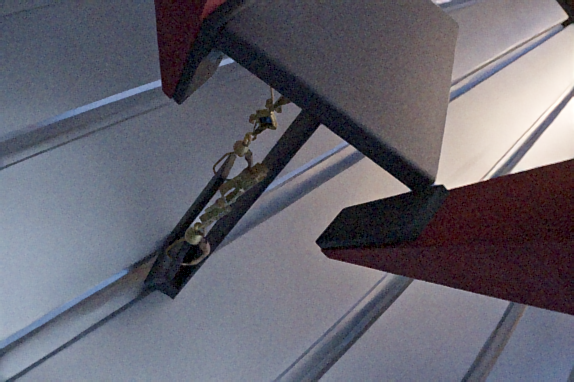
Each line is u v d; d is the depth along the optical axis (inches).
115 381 5.46
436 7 3.74
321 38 2.76
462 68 13.03
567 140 14.98
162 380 5.75
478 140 11.84
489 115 12.71
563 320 10.68
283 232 7.62
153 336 5.92
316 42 2.72
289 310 7.09
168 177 6.97
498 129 12.66
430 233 2.56
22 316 5.22
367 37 3.01
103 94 6.96
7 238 5.47
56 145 6.32
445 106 3.15
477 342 8.86
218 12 2.39
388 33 3.17
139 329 5.87
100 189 6.36
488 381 8.59
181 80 3.15
